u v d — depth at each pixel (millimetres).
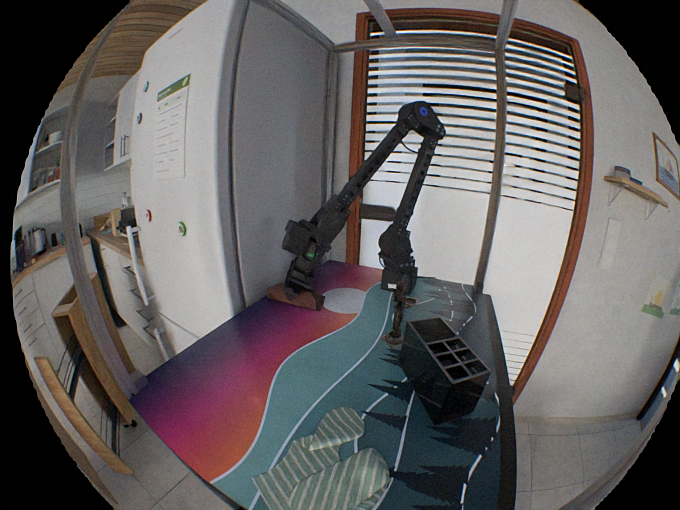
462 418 343
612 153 588
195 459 236
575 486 531
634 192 573
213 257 603
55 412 433
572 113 630
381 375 446
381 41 657
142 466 650
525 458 865
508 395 380
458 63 751
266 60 545
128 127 1168
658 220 523
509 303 981
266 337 533
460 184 920
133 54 1023
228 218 587
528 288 929
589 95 541
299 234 594
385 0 716
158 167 602
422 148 680
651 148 434
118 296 1423
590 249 755
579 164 694
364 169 617
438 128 633
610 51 323
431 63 790
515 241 899
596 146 619
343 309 670
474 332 577
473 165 876
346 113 979
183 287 722
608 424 814
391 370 459
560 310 867
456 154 888
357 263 1191
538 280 901
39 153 528
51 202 984
